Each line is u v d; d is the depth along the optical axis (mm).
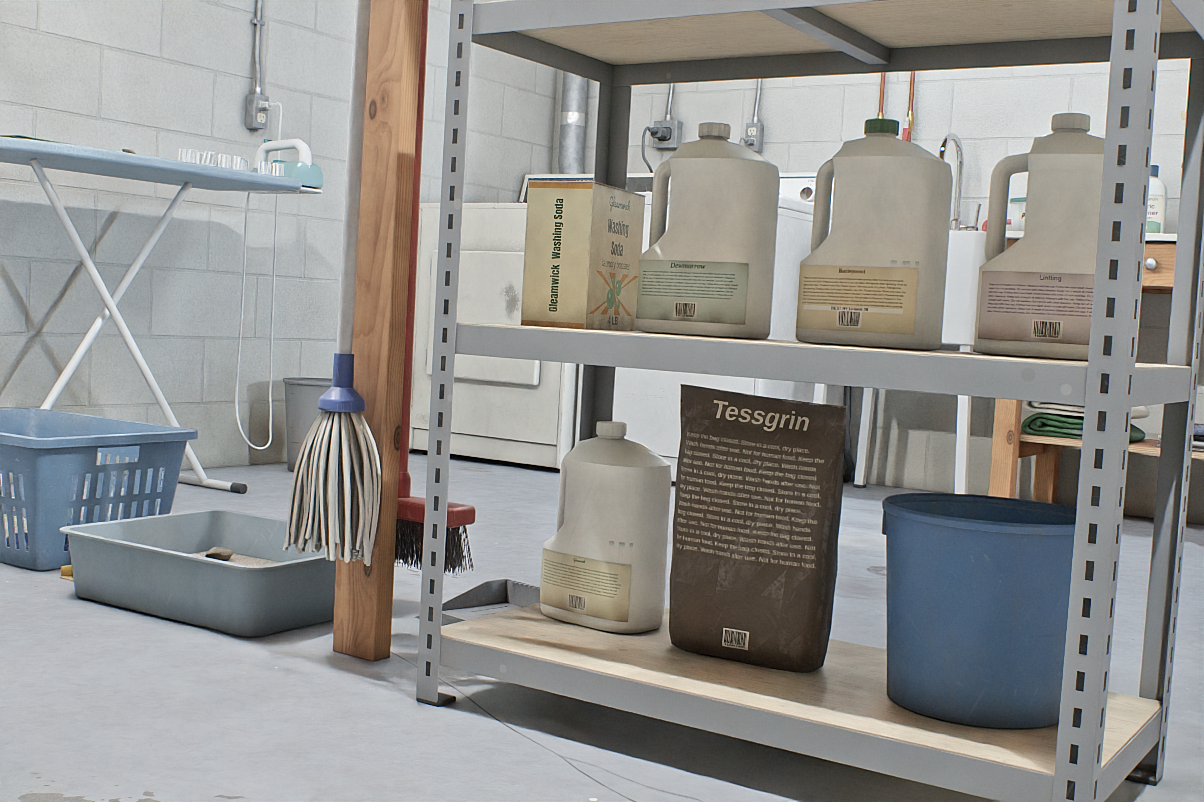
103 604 2328
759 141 5046
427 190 4979
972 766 1441
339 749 1649
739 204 1798
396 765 1604
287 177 3781
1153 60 1341
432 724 1771
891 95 4793
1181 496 1657
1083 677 1372
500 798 1515
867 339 1701
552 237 1881
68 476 2565
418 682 1865
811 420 1754
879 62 1885
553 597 1971
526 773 1603
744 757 1709
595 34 1912
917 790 1619
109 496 2660
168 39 3972
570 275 1872
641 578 1904
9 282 3610
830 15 1710
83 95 3750
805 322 1758
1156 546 1708
